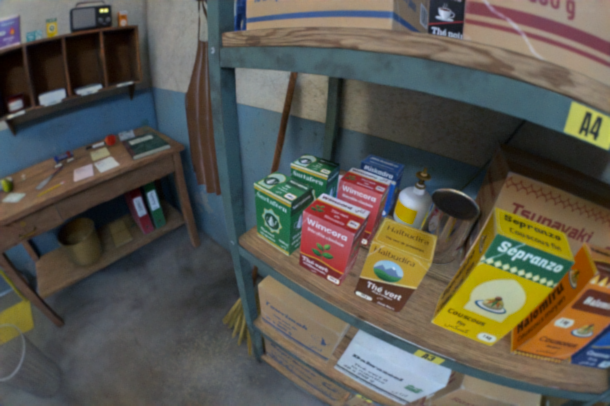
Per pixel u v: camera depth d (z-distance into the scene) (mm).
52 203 742
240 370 818
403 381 334
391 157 630
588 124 86
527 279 168
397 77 184
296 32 234
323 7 225
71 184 819
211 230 1591
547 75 105
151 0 1191
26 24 698
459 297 236
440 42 154
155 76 1417
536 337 152
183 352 863
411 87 179
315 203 367
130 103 1410
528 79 117
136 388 627
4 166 786
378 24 197
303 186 411
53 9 797
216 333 990
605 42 64
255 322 635
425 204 450
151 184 1336
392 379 355
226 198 431
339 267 343
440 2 329
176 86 1261
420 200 455
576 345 102
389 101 586
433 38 156
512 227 194
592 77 84
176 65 1195
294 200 375
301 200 393
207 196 1433
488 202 343
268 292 520
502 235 187
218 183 1197
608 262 96
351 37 200
